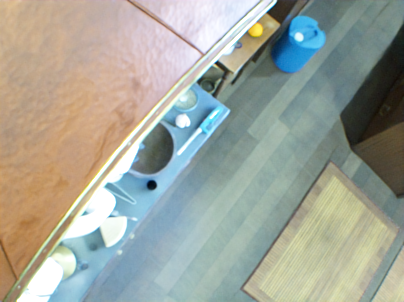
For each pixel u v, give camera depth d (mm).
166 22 459
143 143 1337
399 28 2752
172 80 556
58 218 524
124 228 1259
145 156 1340
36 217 481
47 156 436
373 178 2633
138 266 2228
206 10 507
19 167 406
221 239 2350
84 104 436
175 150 1308
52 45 340
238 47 1574
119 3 373
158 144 1344
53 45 341
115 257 2196
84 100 432
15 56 311
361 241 2596
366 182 2616
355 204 2584
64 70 376
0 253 455
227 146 2359
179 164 1382
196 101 1357
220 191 2348
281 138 2450
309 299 2493
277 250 2435
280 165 2447
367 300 2617
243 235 2384
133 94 502
